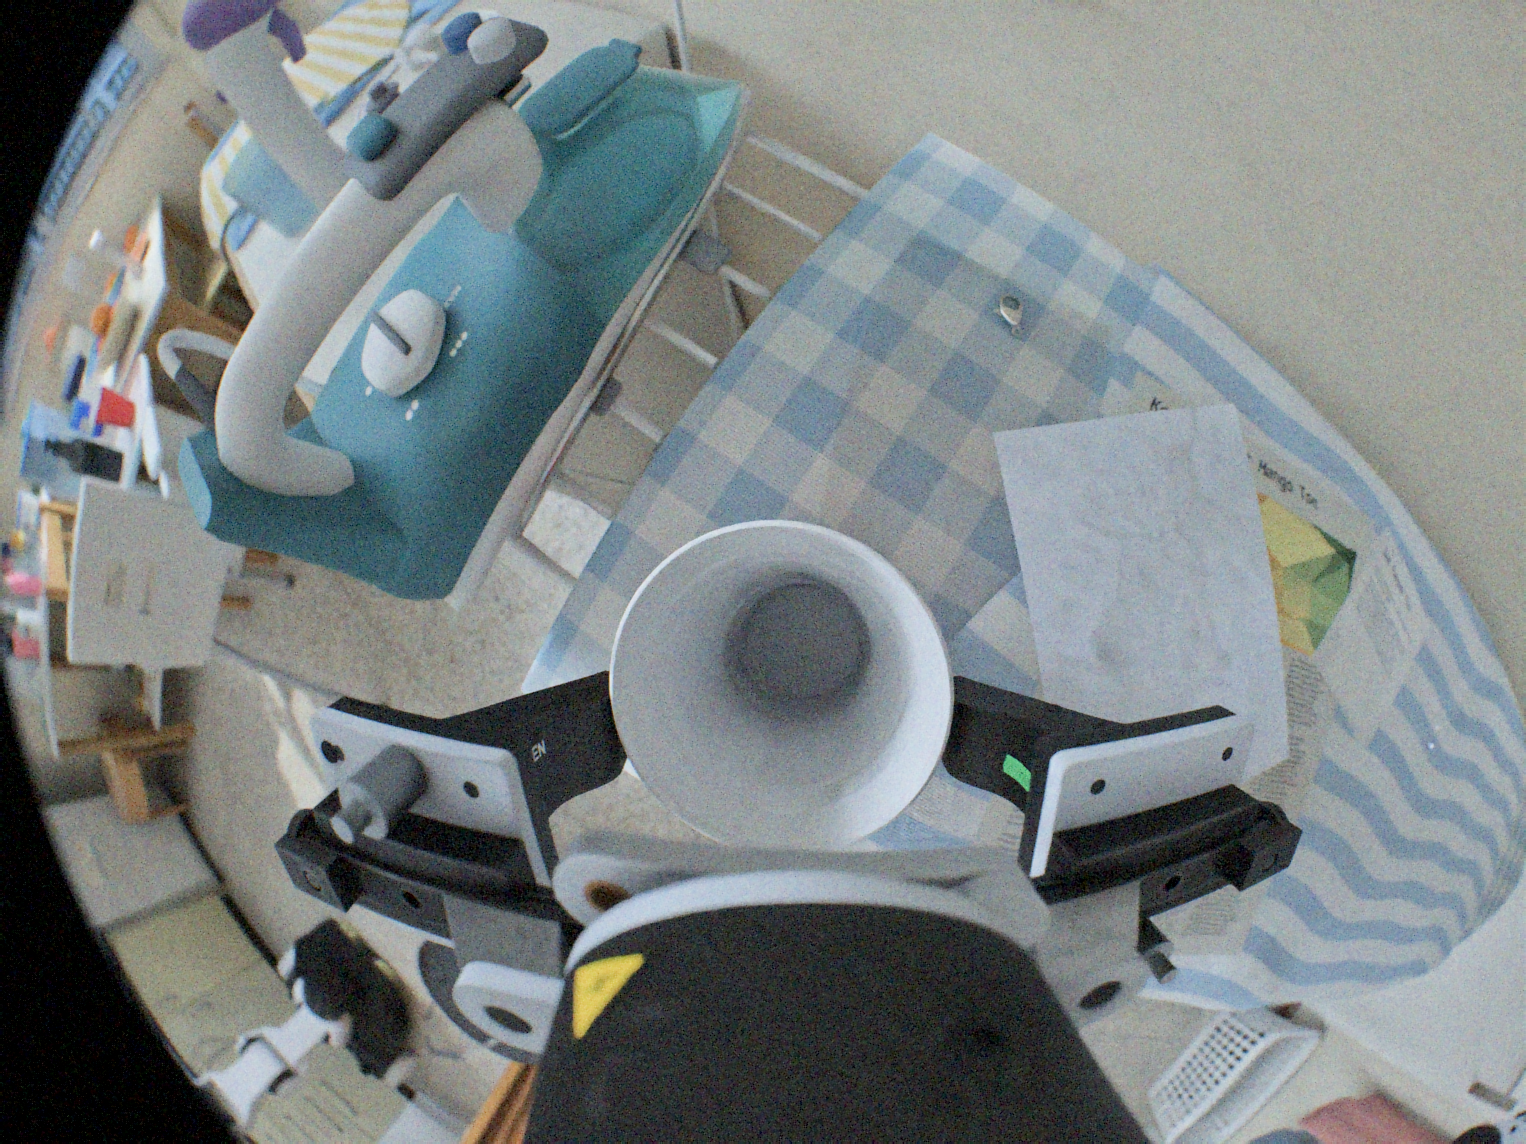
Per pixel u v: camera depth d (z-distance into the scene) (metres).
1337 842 0.249
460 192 0.120
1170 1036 1.024
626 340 0.227
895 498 0.234
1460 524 0.310
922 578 0.231
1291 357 0.318
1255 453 0.270
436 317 0.141
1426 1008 0.568
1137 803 0.078
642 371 0.649
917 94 0.296
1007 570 0.238
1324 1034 0.858
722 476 0.223
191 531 0.278
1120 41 0.196
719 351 0.841
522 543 0.218
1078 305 0.264
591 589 0.206
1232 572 0.256
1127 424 0.255
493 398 0.158
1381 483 0.286
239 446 0.070
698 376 0.824
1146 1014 1.029
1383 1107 0.410
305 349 0.085
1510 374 0.188
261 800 0.623
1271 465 0.271
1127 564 0.245
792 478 0.228
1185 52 0.182
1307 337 0.294
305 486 0.105
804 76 0.318
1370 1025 0.680
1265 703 0.250
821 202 0.466
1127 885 0.066
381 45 0.229
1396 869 0.256
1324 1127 0.400
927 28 0.241
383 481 0.137
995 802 0.220
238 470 0.073
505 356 0.157
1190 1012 1.046
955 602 0.232
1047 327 0.259
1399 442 0.303
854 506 0.231
